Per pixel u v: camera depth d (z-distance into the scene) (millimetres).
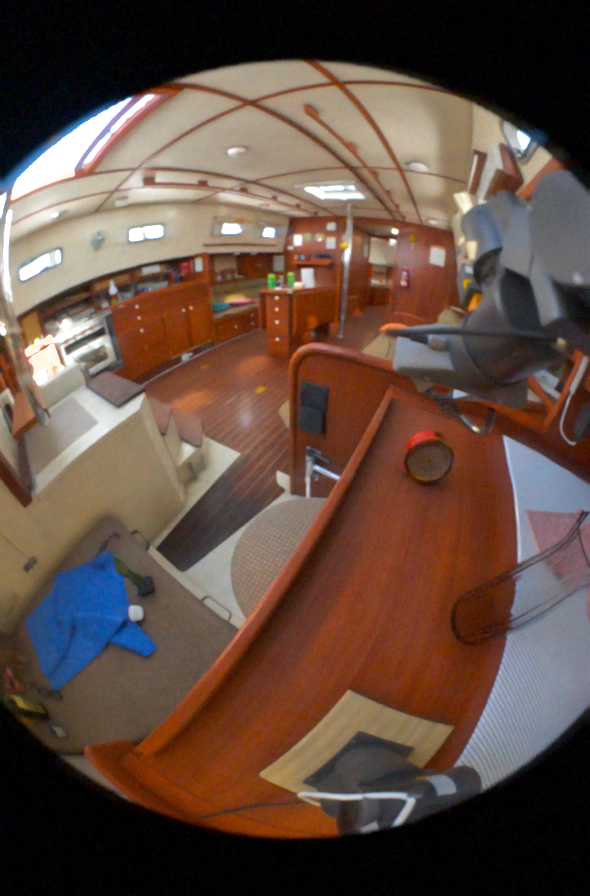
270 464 1401
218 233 2052
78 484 593
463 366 138
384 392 676
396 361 194
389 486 380
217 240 2215
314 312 2446
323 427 874
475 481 384
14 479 349
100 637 367
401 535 314
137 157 348
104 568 532
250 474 1342
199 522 1102
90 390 903
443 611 225
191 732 111
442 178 668
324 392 781
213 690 149
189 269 2239
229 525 1102
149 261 1698
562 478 372
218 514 1143
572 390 309
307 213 2509
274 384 2105
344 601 250
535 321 68
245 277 3385
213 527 1088
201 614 502
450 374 160
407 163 625
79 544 589
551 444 438
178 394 2003
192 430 1353
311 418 854
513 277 68
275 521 528
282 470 1369
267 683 175
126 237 1274
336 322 3837
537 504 327
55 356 1211
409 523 328
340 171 980
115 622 411
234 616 679
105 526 651
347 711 140
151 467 891
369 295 5634
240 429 1633
